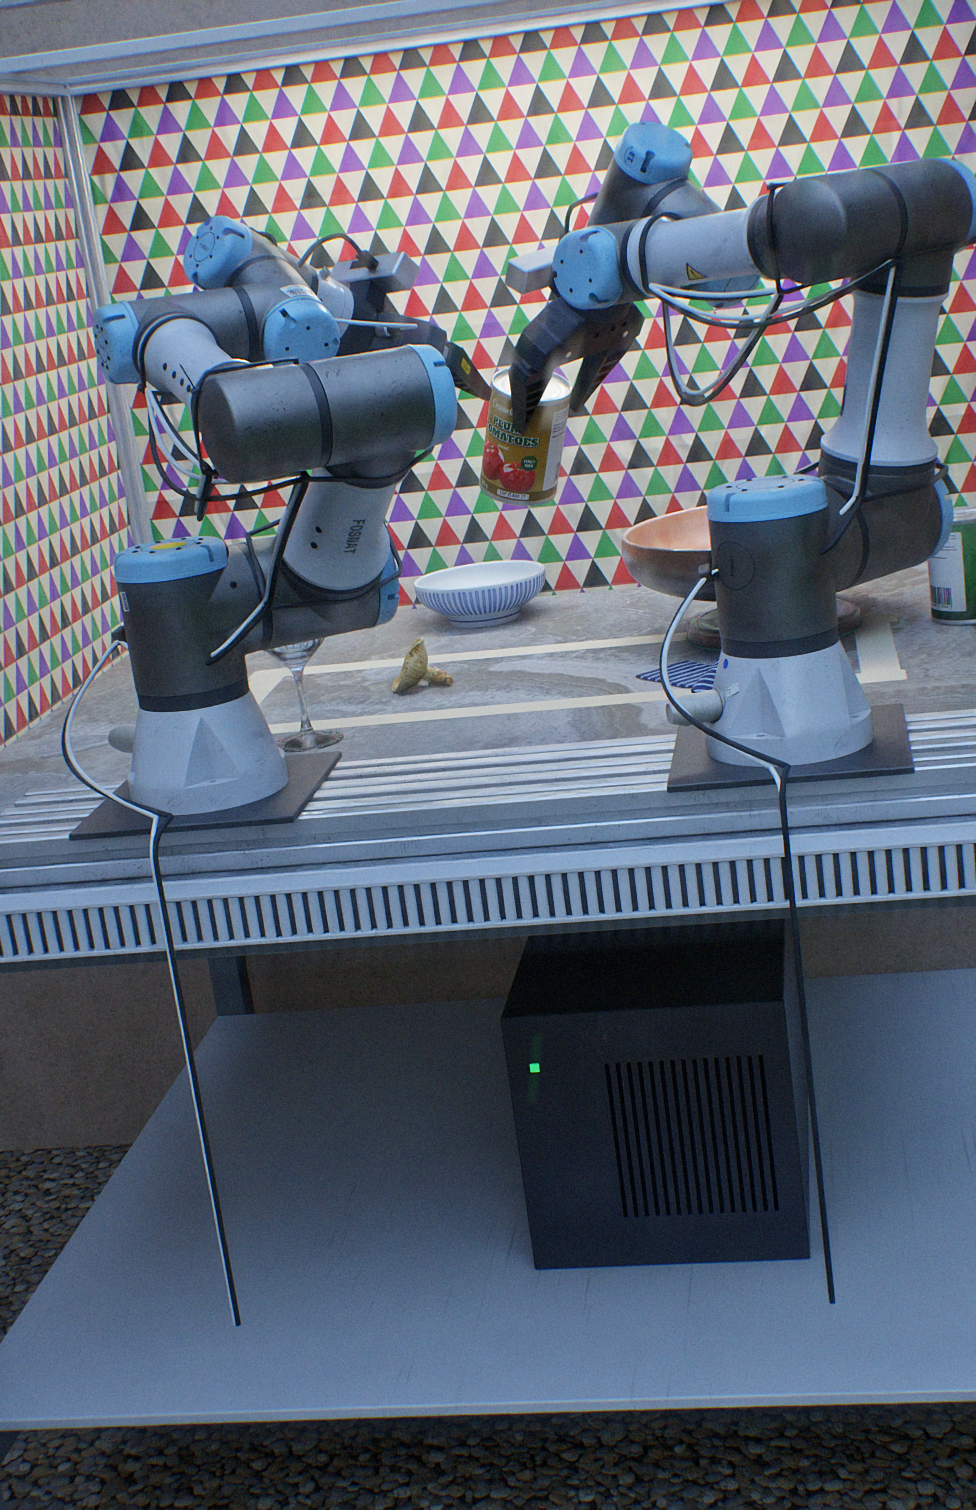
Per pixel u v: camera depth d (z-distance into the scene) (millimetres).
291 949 1641
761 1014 1874
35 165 2363
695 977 1944
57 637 2301
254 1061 2552
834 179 1464
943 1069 2289
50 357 2355
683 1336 1838
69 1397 1871
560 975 1992
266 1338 1924
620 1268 1964
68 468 2380
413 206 2436
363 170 2433
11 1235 2693
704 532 2304
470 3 2176
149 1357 1919
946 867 1507
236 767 1638
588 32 2355
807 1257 1935
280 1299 1989
